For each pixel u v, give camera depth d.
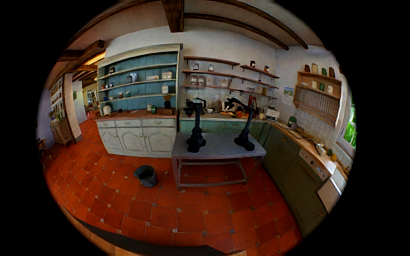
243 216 0.803
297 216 0.400
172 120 1.507
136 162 1.634
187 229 0.682
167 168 1.610
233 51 1.390
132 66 1.333
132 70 1.289
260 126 1.599
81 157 1.286
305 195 0.487
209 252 0.198
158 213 0.843
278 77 1.458
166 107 1.438
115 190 0.976
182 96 1.766
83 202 0.463
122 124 1.434
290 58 0.969
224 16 0.647
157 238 0.500
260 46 1.275
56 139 0.992
